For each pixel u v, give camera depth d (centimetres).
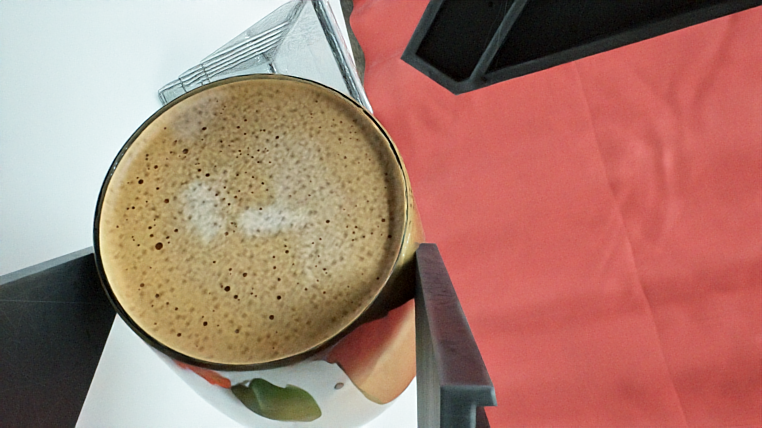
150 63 36.6
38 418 9.4
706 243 46.4
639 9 7.3
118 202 10.9
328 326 10.0
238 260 10.5
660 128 47.7
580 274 51.0
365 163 11.1
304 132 11.4
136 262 10.5
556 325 53.2
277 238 10.6
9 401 8.7
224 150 11.3
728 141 45.0
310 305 10.1
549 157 52.1
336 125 11.5
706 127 46.0
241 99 11.7
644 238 49.3
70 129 30.4
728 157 45.3
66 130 30.2
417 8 60.0
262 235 10.6
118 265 10.5
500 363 55.0
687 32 48.5
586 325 52.0
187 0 41.3
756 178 45.2
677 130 47.0
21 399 8.9
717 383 46.6
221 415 33.5
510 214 53.5
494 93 56.5
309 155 11.2
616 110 50.7
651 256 48.3
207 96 11.7
